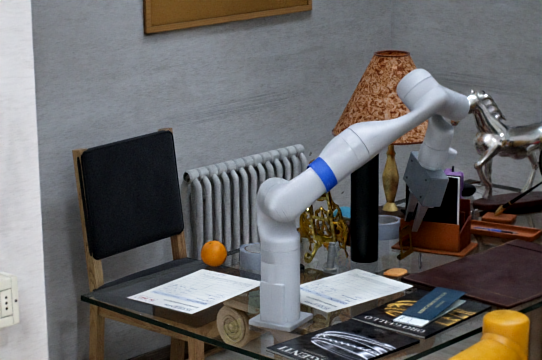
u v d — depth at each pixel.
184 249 4.907
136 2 4.885
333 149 3.317
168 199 4.817
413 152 3.826
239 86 5.309
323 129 5.688
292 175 5.451
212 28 5.163
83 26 4.737
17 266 2.429
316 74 5.607
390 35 5.898
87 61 4.772
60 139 4.741
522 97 5.506
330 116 5.707
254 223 5.298
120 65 4.878
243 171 5.228
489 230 4.122
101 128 4.861
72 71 4.733
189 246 5.180
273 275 3.337
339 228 3.869
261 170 5.288
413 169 3.814
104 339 5.022
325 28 5.603
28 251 2.441
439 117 3.724
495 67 5.568
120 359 5.092
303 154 5.459
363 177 3.801
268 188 3.308
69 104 4.746
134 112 4.957
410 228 3.933
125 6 4.853
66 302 4.870
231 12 5.204
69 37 4.702
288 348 3.213
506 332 2.441
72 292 4.883
